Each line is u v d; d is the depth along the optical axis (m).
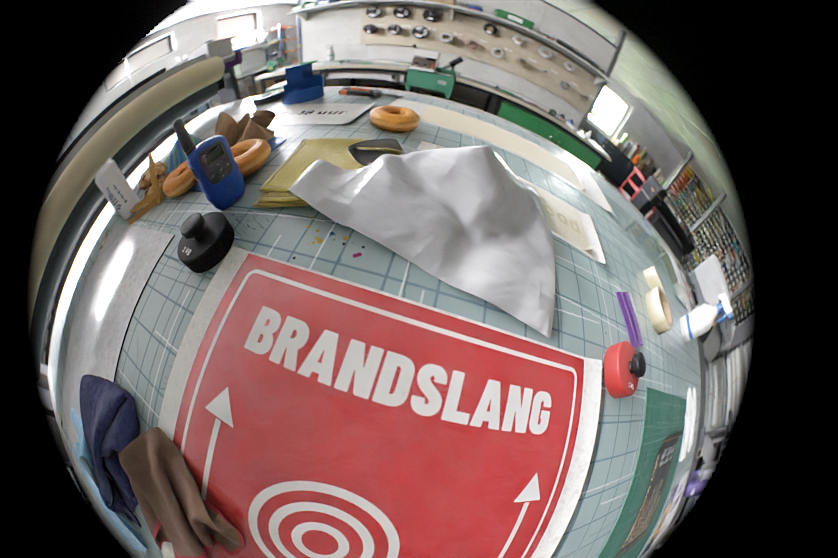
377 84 1.621
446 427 0.152
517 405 0.161
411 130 0.343
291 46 2.231
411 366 0.170
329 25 0.929
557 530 0.095
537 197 0.273
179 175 0.209
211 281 0.183
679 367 0.189
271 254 0.202
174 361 0.144
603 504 0.100
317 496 0.119
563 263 0.237
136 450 0.074
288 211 0.227
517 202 0.223
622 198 0.458
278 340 0.168
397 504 0.123
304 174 0.210
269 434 0.136
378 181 0.211
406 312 0.188
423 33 0.973
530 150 0.396
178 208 0.227
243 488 0.110
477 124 0.415
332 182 0.216
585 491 0.116
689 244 1.033
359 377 0.163
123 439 0.068
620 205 0.411
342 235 0.217
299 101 0.415
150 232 0.202
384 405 0.156
